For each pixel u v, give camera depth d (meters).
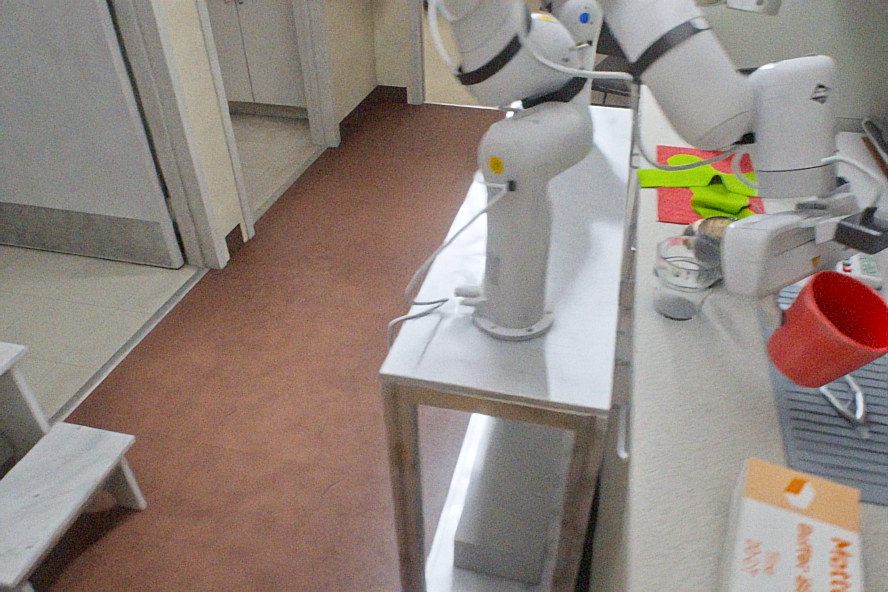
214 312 2.408
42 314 2.389
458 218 1.255
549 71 0.825
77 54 2.147
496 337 0.969
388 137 3.715
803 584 0.546
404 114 3.999
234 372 2.152
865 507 0.679
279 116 3.948
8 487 1.477
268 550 1.635
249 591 1.549
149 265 2.652
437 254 0.818
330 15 3.314
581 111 0.864
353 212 3.018
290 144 3.624
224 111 2.498
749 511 0.603
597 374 0.909
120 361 2.189
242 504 1.743
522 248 0.888
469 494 1.473
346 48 3.567
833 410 0.786
